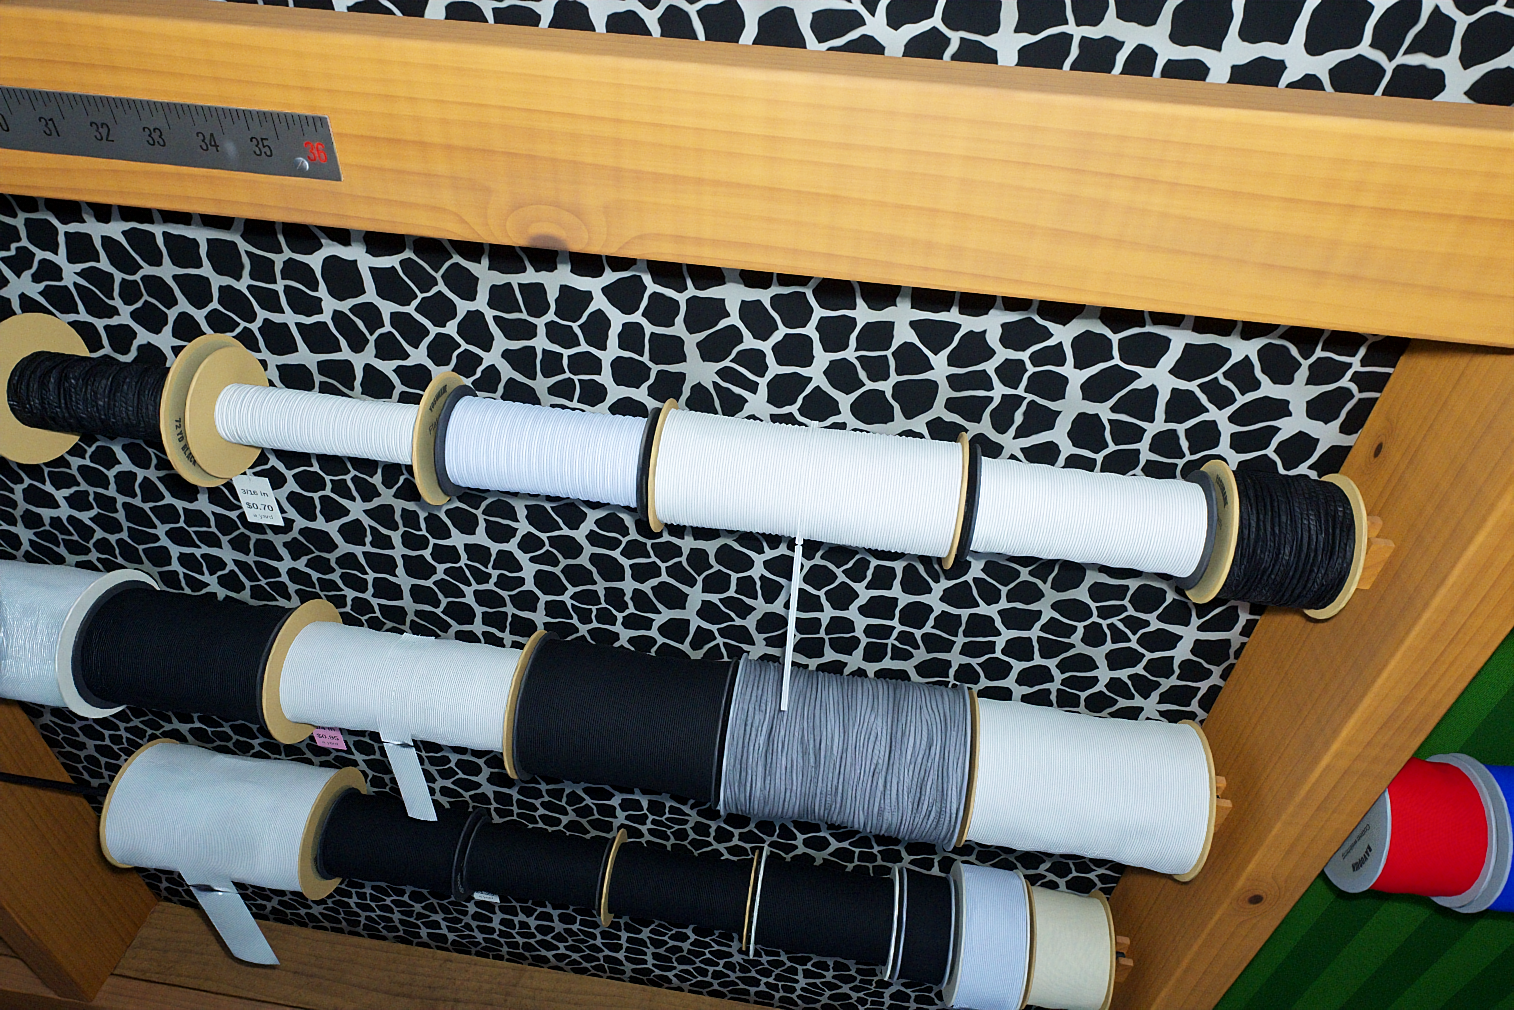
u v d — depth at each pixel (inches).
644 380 25.27
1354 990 38.72
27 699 30.38
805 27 19.29
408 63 15.73
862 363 23.97
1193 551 21.34
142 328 26.66
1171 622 27.87
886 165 15.63
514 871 35.41
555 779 37.67
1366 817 26.80
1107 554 21.84
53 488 31.27
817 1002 46.47
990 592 28.16
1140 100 14.58
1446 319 15.87
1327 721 23.08
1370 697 21.53
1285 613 25.86
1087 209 15.60
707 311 23.66
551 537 29.39
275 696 29.20
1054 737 27.49
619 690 28.33
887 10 18.91
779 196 16.22
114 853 36.11
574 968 48.08
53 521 32.33
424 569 31.12
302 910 48.51
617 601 30.78
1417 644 20.34
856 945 34.07
